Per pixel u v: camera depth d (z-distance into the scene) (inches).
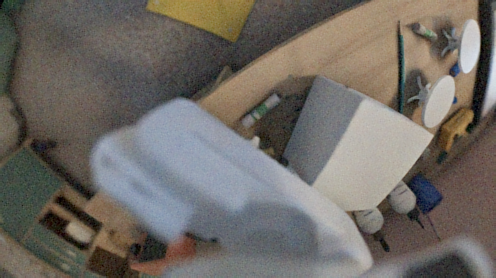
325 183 5.97
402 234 13.98
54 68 24.25
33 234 21.86
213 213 2.70
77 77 27.54
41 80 24.37
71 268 28.28
